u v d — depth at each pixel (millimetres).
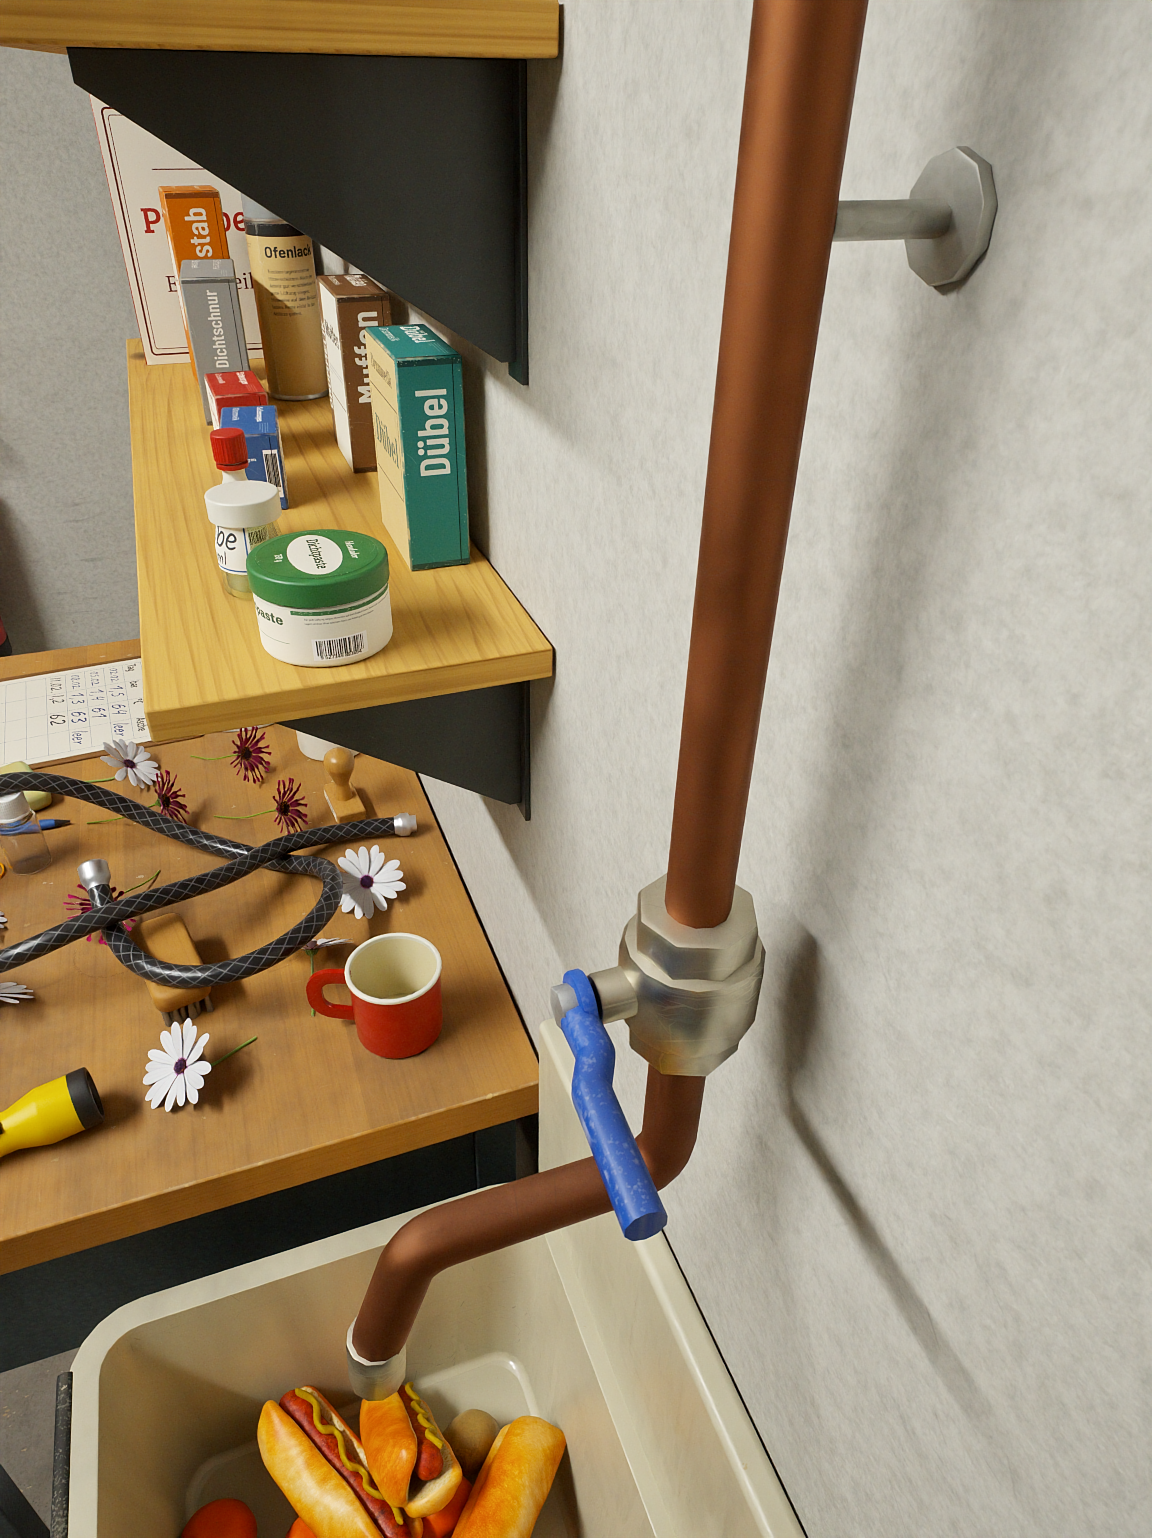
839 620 301
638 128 361
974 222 218
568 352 465
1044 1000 248
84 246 1641
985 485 235
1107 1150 238
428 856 1000
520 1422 764
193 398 967
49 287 1654
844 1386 395
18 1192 695
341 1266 748
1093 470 206
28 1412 1376
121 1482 661
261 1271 734
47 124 1540
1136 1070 225
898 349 254
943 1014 289
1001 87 209
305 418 919
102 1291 764
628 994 331
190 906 934
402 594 616
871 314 261
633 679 465
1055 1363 271
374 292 735
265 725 1188
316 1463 729
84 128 1559
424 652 555
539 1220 383
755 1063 417
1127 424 196
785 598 327
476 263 493
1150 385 190
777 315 215
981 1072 277
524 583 601
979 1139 284
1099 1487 263
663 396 382
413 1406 774
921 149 234
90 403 1768
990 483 233
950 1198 303
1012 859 250
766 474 236
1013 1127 269
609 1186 278
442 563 648
